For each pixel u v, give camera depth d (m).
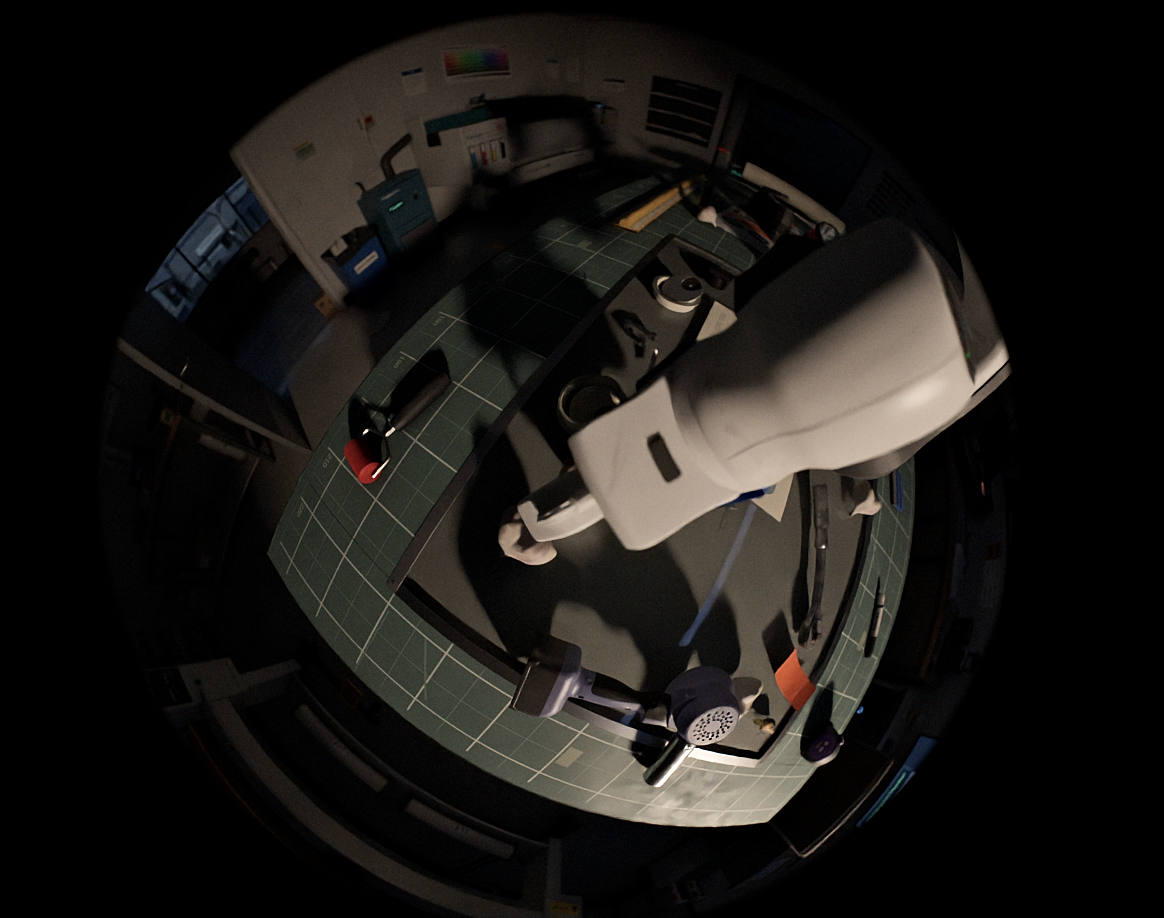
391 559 0.308
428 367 0.377
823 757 0.142
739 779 0.200
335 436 0.353
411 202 1.183
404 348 0.390
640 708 0.211
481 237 1.794
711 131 1.119
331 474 0.337
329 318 1.628
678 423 0.121
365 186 0.953
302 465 1.292
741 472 0.108
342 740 0.687
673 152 1.672
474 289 0.421
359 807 0.620
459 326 0.397
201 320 1.227
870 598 0.267
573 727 0.253
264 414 0.997
